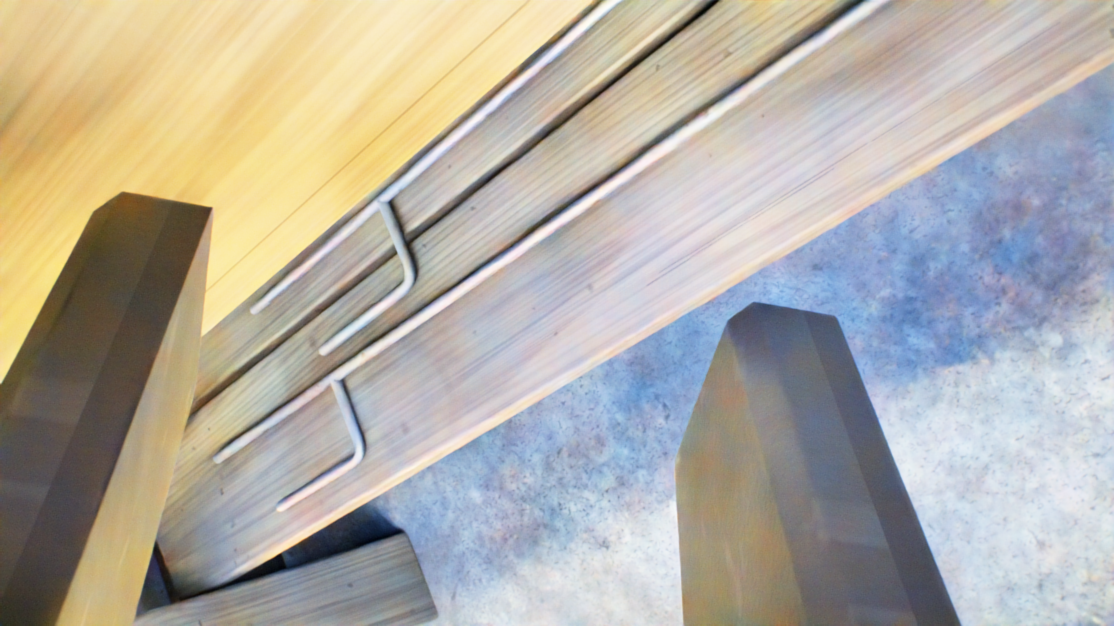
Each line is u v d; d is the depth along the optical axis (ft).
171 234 0.361
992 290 2.952
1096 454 2.846
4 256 0.427
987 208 2.936
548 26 0.423
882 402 3.166
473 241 3.029
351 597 4.144
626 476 3.720
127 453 0.295
